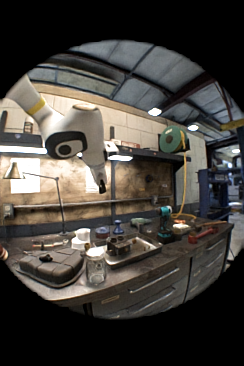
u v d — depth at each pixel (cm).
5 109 87.7
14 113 91.8
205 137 775.4
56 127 28.8
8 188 86.7
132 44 249.8
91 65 317.5
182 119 611.2
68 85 350.3
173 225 114.5
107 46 254.9
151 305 57.7
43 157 99.8
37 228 94.1
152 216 149.2
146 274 53.3
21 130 94.8
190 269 74.5
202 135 222.8
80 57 268.8
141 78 372.4
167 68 329.0
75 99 117.4
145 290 56.0
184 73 338.8
